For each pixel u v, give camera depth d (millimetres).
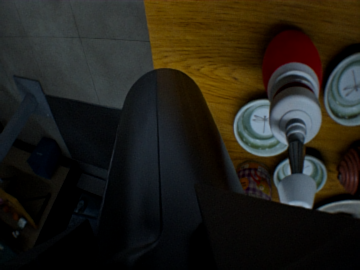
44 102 2448
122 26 1601
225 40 327
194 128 131
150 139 126
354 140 324
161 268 68
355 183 297
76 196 2838
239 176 430
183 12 327
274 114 235
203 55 354
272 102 241
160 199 92
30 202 2698
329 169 377
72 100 2263
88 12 1632
